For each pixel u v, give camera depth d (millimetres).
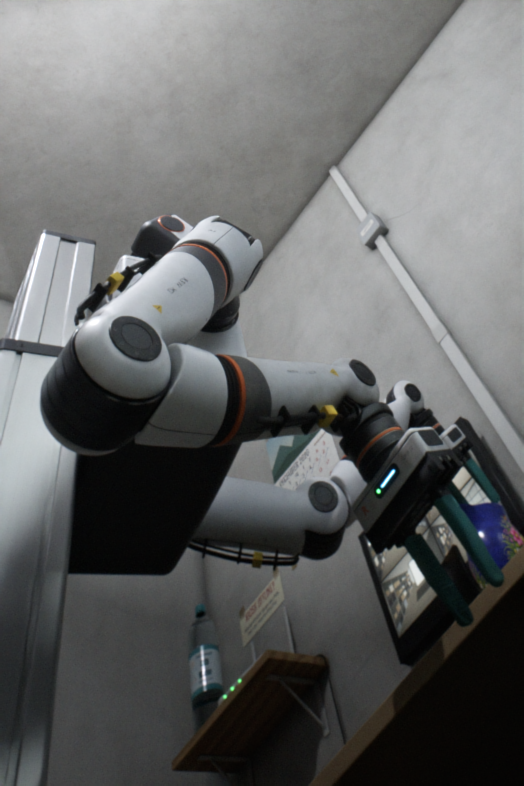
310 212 2706
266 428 545
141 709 1577
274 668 1435
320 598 1615
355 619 1504
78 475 656
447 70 2451
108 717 1519
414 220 2124
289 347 2303
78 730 1460
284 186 2699
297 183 2712
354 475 960
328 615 1569
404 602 1354
